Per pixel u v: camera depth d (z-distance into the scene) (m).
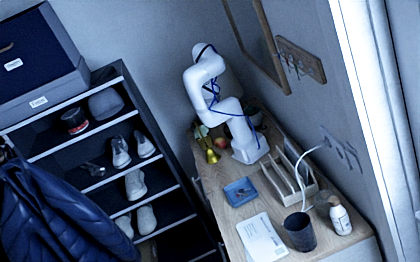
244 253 1.347
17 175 1.725
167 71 2.163
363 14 0.798
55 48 1.735
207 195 1.729
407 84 0.845
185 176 2.378
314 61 1.023
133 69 2.125
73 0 1.936
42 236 1.869
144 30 2.053
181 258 2.374
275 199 1.503
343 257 1.254
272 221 1.417
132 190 2.106
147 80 2.163
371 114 0.899
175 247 2.471
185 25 2.080
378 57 0.842
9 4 1.894
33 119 1.820
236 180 1.694
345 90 0.909
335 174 1.419
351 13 0.793
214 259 2.402
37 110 1.826
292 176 1.561
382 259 1.350
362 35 0.817
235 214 1.521
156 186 2.168
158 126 2.234
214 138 2.055
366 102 0.884
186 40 2.113
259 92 2.171
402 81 0.859
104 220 1.860
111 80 1.811
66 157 2.239
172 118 2.282
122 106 1.968
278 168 1.525
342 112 1.049
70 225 1.939
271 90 1.824
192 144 2.093
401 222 1.055
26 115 1.826
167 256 2.434
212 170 1.823
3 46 1.696
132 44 2.071
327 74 1.026
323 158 1.477
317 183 1.487
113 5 1.978
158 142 1.983
